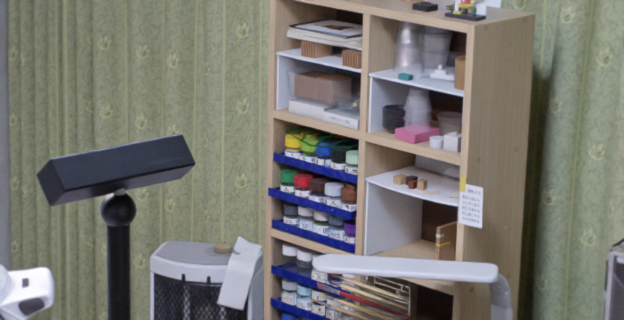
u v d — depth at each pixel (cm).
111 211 122.1
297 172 286.0
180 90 346.3
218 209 342.9
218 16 332.3
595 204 281.9
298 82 283.4
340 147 272.9
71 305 383.2
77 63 364.9
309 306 289.8
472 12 256.6
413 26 273.8
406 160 279.8
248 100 338.3
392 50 271.0
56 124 376.0
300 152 283.6
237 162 341.1
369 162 272.5
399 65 273.2
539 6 282.6
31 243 391.7
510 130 262.9
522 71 262.1
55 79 373.2
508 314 263.0
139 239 362.5
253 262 302.2
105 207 122.3
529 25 260.9
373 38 266.8
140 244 362.8
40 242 386.7
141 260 363.7
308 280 285.9
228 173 341.0
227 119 338.0
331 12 290.4
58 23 370.3
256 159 331.8
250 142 340.4
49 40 370.6
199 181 353.8
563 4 272.1
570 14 271.6
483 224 262.7
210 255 305.7
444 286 264.0
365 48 266.8
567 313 286.6
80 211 373.6
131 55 352.9
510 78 260.0
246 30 334.7
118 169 120.9
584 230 283.7
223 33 333.2
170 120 348.0
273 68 282.5
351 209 276.1
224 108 337.3
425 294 288.5
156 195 361.6
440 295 286.1
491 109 257.9
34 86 382.2
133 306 367.3
